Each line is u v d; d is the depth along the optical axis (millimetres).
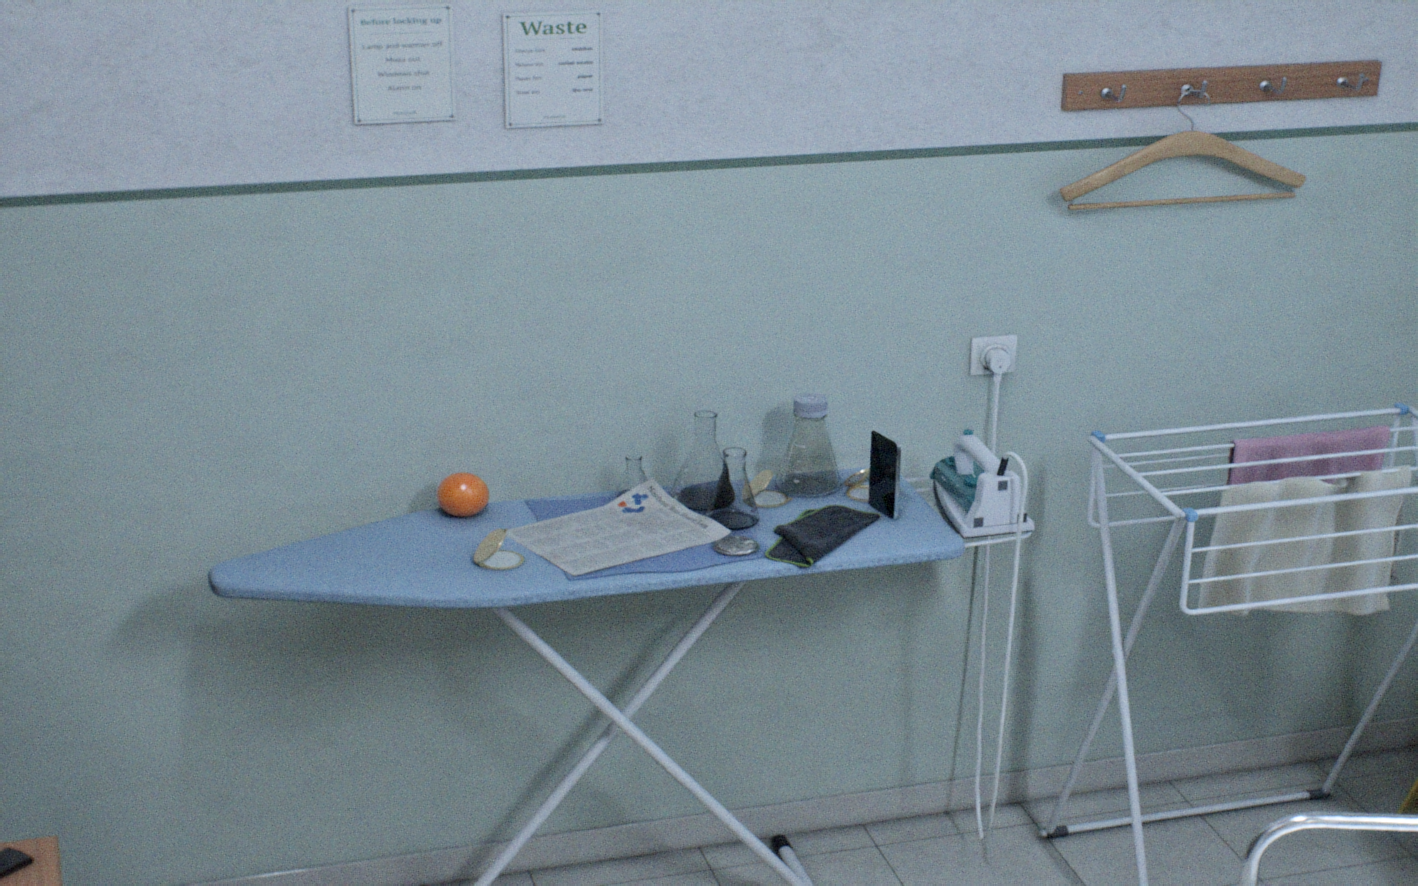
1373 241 4414
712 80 3890
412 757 4241
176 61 3615
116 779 4081
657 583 3773
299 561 3786
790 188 4011
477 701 4235
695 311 4051
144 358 3790
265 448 3915
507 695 4248
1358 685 4850
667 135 3905
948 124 4052
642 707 4346
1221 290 4357
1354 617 4773
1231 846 4566
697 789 4136
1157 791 4751
